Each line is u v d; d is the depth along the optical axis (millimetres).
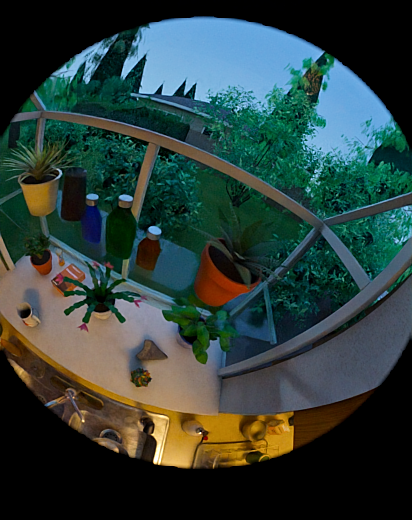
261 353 411
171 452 286
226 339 503
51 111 283
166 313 520
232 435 411
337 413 146
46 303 444
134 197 445
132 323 586
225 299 364
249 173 381
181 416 449
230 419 485
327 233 378
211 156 358
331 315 266
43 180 305
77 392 320
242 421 484
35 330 345
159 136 341
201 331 469
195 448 327
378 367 118
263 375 375
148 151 366
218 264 351
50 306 447
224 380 523
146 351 504
